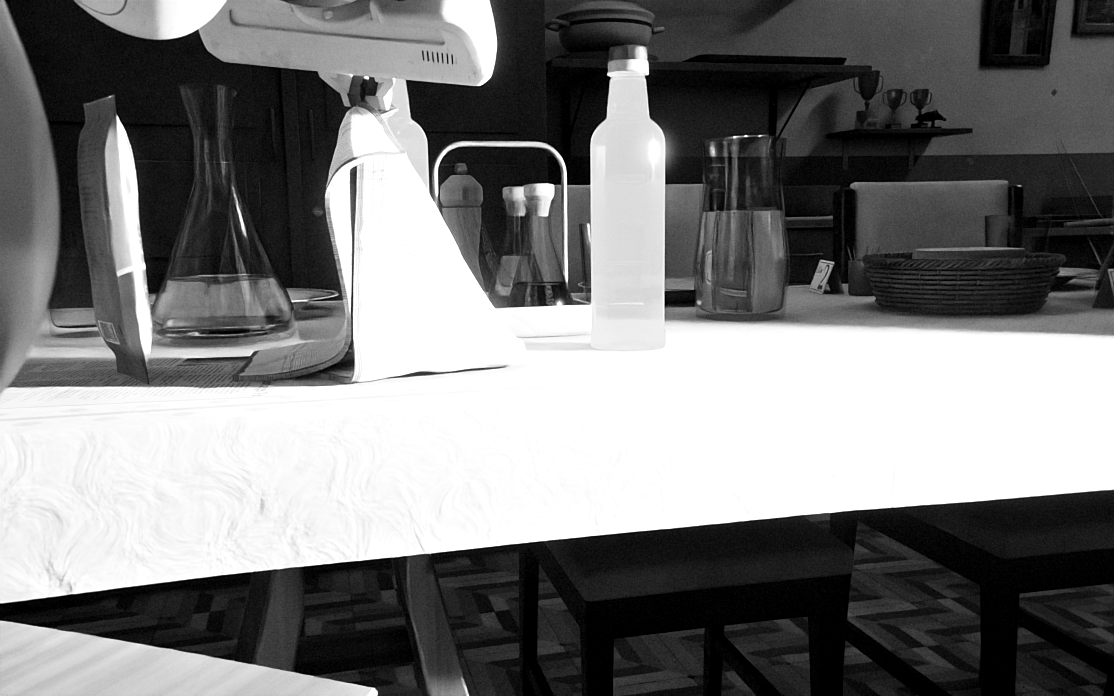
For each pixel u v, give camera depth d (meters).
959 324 1.014
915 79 3.240
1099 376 0.748
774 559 1.199
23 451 0.559
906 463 0.714
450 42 0.660
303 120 2.243
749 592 1.210
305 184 2.261
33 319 0.184
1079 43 3.381
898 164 3.265
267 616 0.679
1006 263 1.065
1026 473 0.741
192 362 0.807
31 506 0.563
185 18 0.443
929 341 0.889
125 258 0.688
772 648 1.979
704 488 0.673
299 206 2.252
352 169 0.754
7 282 0.170
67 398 0.656
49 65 2.097
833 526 1.673
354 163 0.696
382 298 0.723
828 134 3.169
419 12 0.632
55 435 0.563
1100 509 1.349
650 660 1.928
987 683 1.337
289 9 0.650
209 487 0.587
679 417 0.663
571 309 0.948
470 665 1.915
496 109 2.351
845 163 3.209
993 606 1.313
